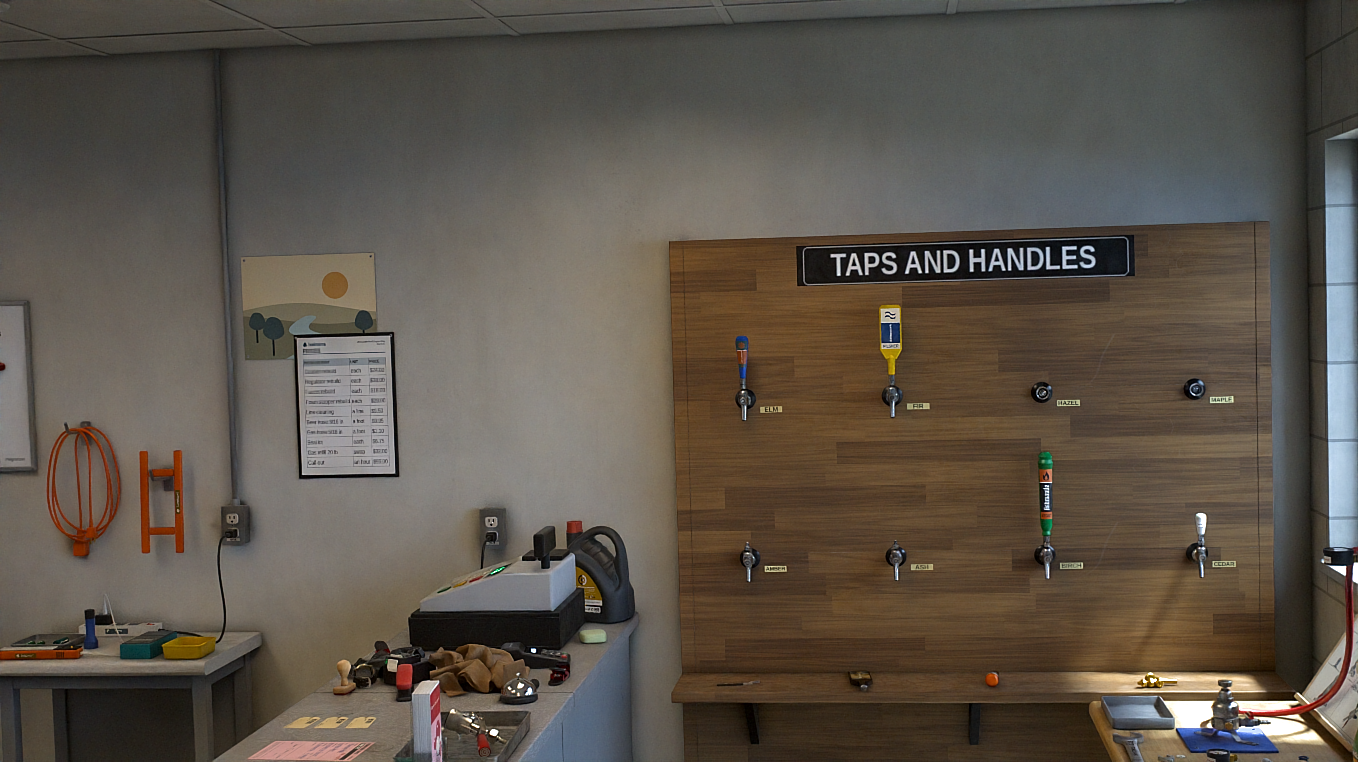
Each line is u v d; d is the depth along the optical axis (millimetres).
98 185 4983
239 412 4967
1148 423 4533
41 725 5089
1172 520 4538
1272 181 4589
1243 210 4602
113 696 4996
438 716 3023
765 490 4664
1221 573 4530
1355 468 4408
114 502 5027
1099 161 4641
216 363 4968
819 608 4663
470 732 3506
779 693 4455
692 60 4758
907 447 4612
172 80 4941
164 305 4978
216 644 4811
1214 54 4590
